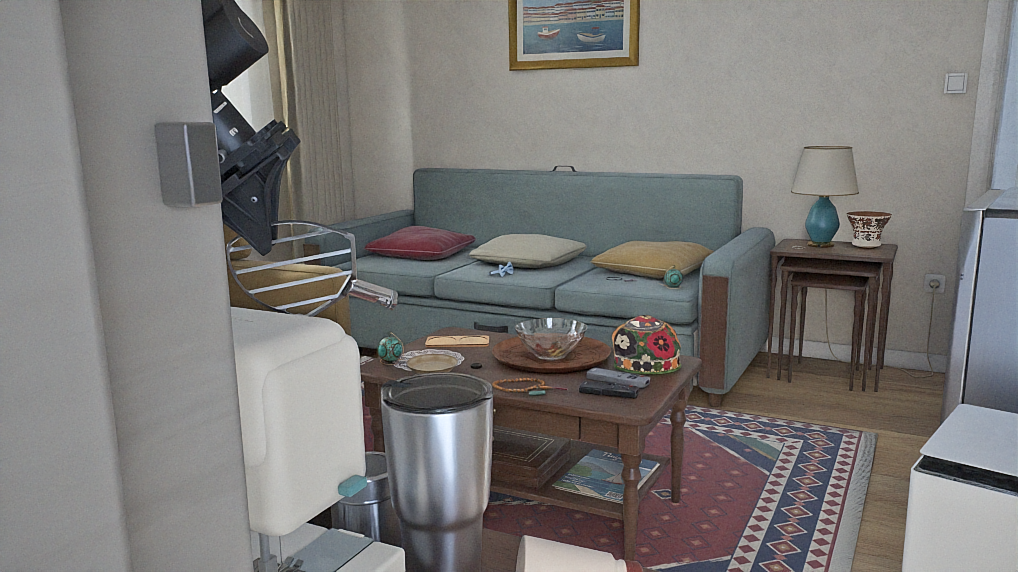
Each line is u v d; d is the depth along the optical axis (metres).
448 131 4.625
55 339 0.114
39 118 0.109
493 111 4.475
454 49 4.504
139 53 0.147
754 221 3.972
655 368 2.320
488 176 4.378
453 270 3.866
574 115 4.272
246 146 0.809
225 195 0.835
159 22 0.150
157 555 0.160
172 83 0.154
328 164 4.298
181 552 0.165
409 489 0.715
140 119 0.148
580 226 4.193
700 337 3.243
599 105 4.201
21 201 0.108
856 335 3.456
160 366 0.157
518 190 4.310
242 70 0.807
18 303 0.109
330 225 4.161
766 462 2.811
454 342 2.635
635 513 2.120
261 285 3.192
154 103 0.150
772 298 3.604
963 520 1.681
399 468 0.716
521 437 2.509
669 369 2.337
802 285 3.499
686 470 2.757
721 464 2.799
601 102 4.193
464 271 3.810
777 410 3.301
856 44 3.626
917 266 3.696
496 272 3.672
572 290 3.454
